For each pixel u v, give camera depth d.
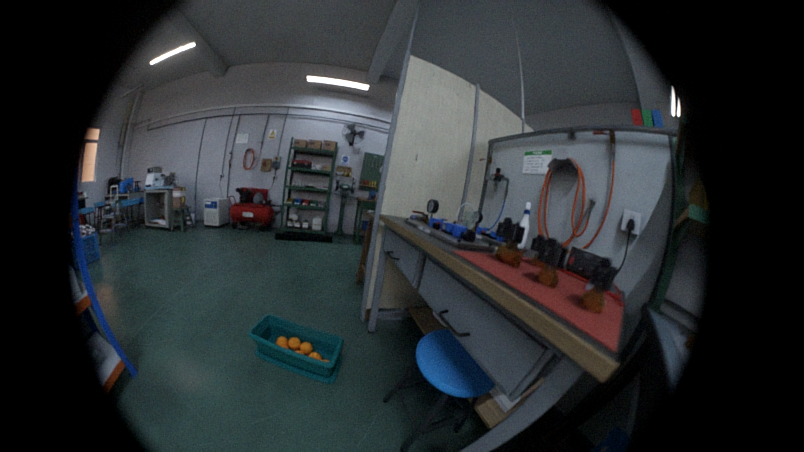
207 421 0.242
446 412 0.607
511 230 0.338
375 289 1.064
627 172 0.270
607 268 0.133
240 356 0.651
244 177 2.862
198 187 2.498
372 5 1.091
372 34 1.737
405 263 0.677
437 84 0.916
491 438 0.182
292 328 0.866
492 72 2.080
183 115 1.751
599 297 0.156
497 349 0.251
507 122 1.143
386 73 2.917
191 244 1.608
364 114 3.189
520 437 0.386
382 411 0.602
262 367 0.653
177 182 1.778
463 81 0.948
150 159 1.607
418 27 1.482
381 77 3.023
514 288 0.239
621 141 0.260
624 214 0.299
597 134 0.343
